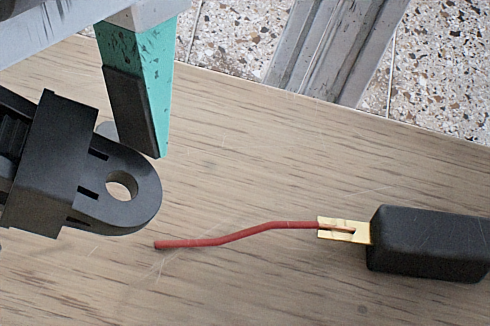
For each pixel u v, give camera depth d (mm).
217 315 460
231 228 485
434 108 1716
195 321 457
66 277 461
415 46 1784
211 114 519
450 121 1706
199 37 1731
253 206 493
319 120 525
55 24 360
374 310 471
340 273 479
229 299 465
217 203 491
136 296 460
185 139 509
